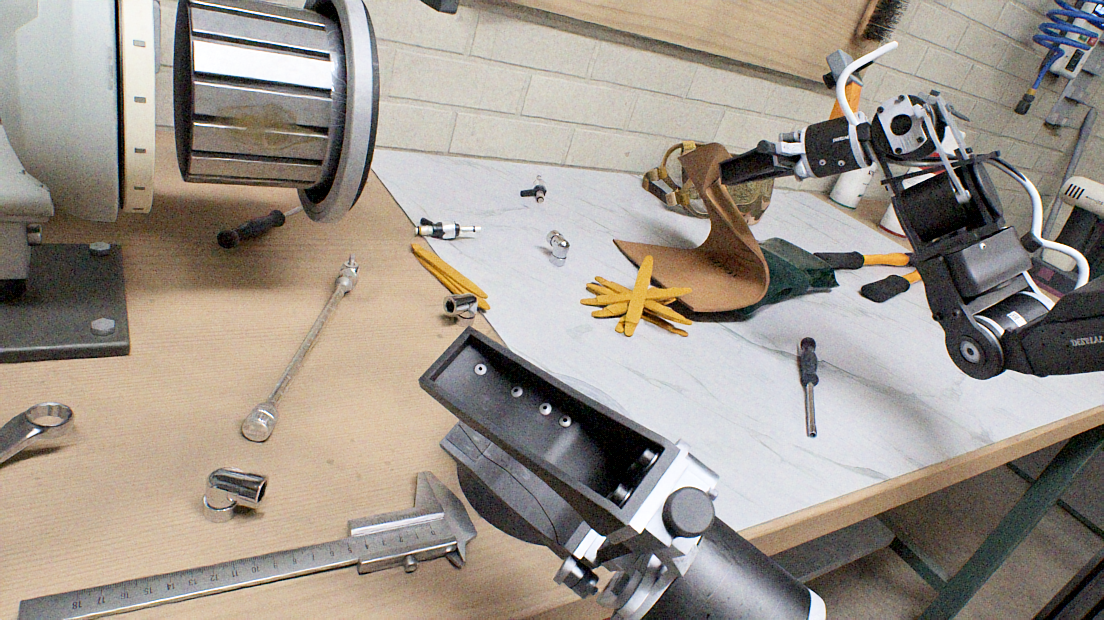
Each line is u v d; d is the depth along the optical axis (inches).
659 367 26.15
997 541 59.88
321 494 16.40
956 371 34.47
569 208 38.87
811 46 50.27
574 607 16.13
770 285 33.01
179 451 16.26
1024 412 32.48
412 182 35.43
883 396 29.55
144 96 14.89
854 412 27.51
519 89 41.05
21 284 18.54
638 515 6.97
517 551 16.63
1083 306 19.95
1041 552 85.20
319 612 13.78
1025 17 63.50
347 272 24.52
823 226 52.01
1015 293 24.87
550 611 15.61
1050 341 21.29
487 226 33.22
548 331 26.10
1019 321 23.61
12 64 13.70
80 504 14.26
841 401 28.02
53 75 13.85
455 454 12.06
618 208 41.41
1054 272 55.24
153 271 22.29
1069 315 20.52
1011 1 60.98
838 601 67.80
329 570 14.68
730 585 8.91
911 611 69.45
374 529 15.50
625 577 8.92
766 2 45.81
